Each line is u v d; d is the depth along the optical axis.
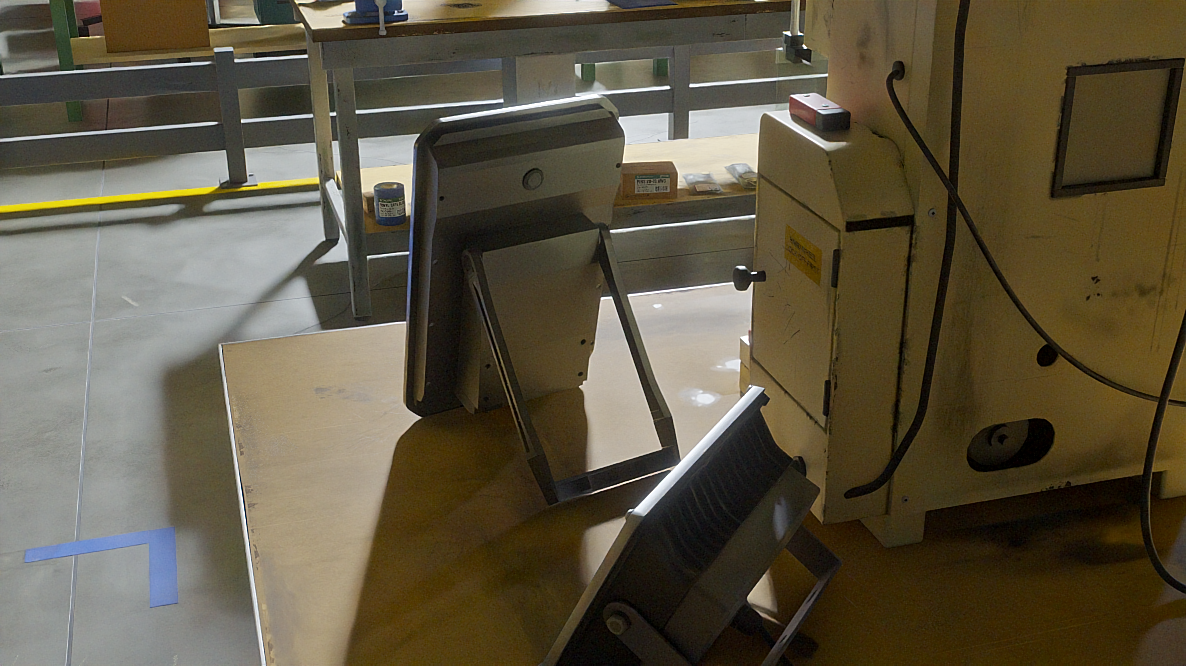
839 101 1.167
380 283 3.864
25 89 4.401
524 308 1.324
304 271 3.953
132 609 2.443
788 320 1.175
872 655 1.055
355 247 3.536
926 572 1.158
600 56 4.900
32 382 3.294
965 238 1.085
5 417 3.128
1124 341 1.171
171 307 3.715
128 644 2.349
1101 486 1.285
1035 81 1.048
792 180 1.132
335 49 3.329
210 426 3.080
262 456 1.350
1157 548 1.189
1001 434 1.189
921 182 1.054
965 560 1.174
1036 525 1.224
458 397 1.392
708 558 0.962
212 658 2.312
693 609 0.945
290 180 4.746
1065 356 1.138
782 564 1.170
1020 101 1.051
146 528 2.689
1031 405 1.168
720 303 1.698
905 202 1.068
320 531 1.224
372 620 1.101
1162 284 1.159
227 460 2.937
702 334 1.612
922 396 1.110
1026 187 1.083
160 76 4.503
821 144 1.078
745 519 1.017
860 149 1.074
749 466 1.051
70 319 3.644
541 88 4.519
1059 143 1.073
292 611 1.113
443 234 1.275
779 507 1.039
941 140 1.045
